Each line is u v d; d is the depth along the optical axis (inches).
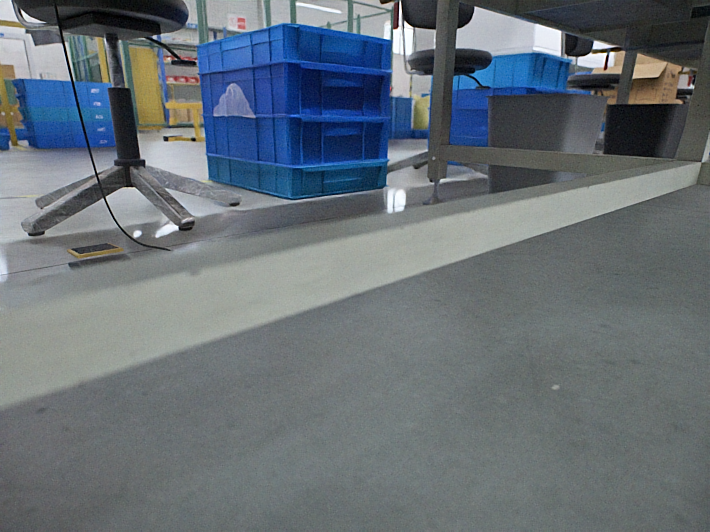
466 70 70.95
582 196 19.45
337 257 10.71
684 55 98.95
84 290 7.34
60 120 127.23
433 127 48.82
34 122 123.43
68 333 7.21
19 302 6.84
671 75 136.27
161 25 40.80
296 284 10.08
